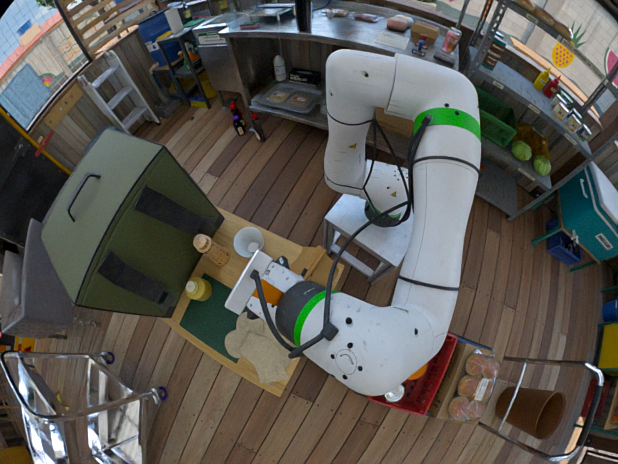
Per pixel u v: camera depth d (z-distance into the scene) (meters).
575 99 0.608
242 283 0.286
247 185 1.502
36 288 0.629
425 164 0.308
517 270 1.276
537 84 0.689
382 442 0.953
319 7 0.972
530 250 1.325
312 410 1.039
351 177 0.646
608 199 0.626
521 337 1.116
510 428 0.876
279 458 0.922
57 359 0.985
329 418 1.021
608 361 0.702
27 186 0.749
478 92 1.014
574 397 0.835
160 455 0.849
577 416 0.741
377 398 0.823
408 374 0.211
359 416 1.021
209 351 0.655
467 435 0.913
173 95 1.810
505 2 0.327
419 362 0.227
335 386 1.087
